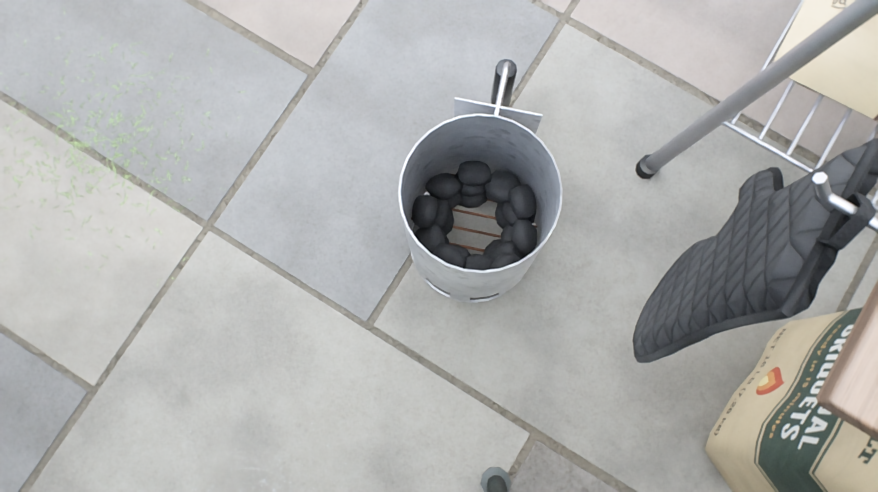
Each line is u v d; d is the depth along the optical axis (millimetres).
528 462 1135
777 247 471
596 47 1256
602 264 1189
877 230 414
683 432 1141
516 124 919
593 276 1186
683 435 1140
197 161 1226
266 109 1241
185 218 1208
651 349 672
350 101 1242
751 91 930
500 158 1066
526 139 945
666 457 1135
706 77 1245
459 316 1176
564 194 1210
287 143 1230
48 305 1184
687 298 616
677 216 1202
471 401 1153
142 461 1141
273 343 1171
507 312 1176
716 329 539
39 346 1172
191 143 1231
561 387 1155
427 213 1040
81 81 1253
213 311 1181
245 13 1272
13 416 1153
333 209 1209
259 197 1214
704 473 1130
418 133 1231
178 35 1266
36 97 1248
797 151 1222
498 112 954
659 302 711
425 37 1262
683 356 1162
